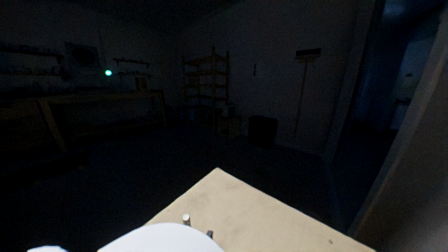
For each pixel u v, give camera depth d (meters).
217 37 2.291
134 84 2.652
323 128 1.543
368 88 3.371
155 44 2.851
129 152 1.676
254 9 1.744
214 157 1.625
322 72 1.421
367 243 0.427
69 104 1.878
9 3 1.267
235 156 1.654
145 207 0.895
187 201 0.234
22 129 1.257
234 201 0.237
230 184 0.281
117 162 1.435
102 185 1.075
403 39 2.188
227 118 2.121
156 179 1.195
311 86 1.530
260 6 1.681
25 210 0.787
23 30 1.391
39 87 1.592
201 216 0.206
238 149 1.844
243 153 1.731
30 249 0.585
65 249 0.604
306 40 1.445
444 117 0.267
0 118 1.127
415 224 0.280
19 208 0.796
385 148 1.809
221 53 2.319
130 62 2.506
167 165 1.426
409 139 0.353
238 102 2.328
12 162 1.314
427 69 0.319
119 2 1.805
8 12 1.276
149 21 2.434
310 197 0.996
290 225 0.190
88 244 0.638
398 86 2.242
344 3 1.151
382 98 2.626
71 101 1.571
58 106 1.779
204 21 2.401
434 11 1.582
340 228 0.744
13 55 1.368
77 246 0.624
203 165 1.450
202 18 2.374
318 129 1.583
